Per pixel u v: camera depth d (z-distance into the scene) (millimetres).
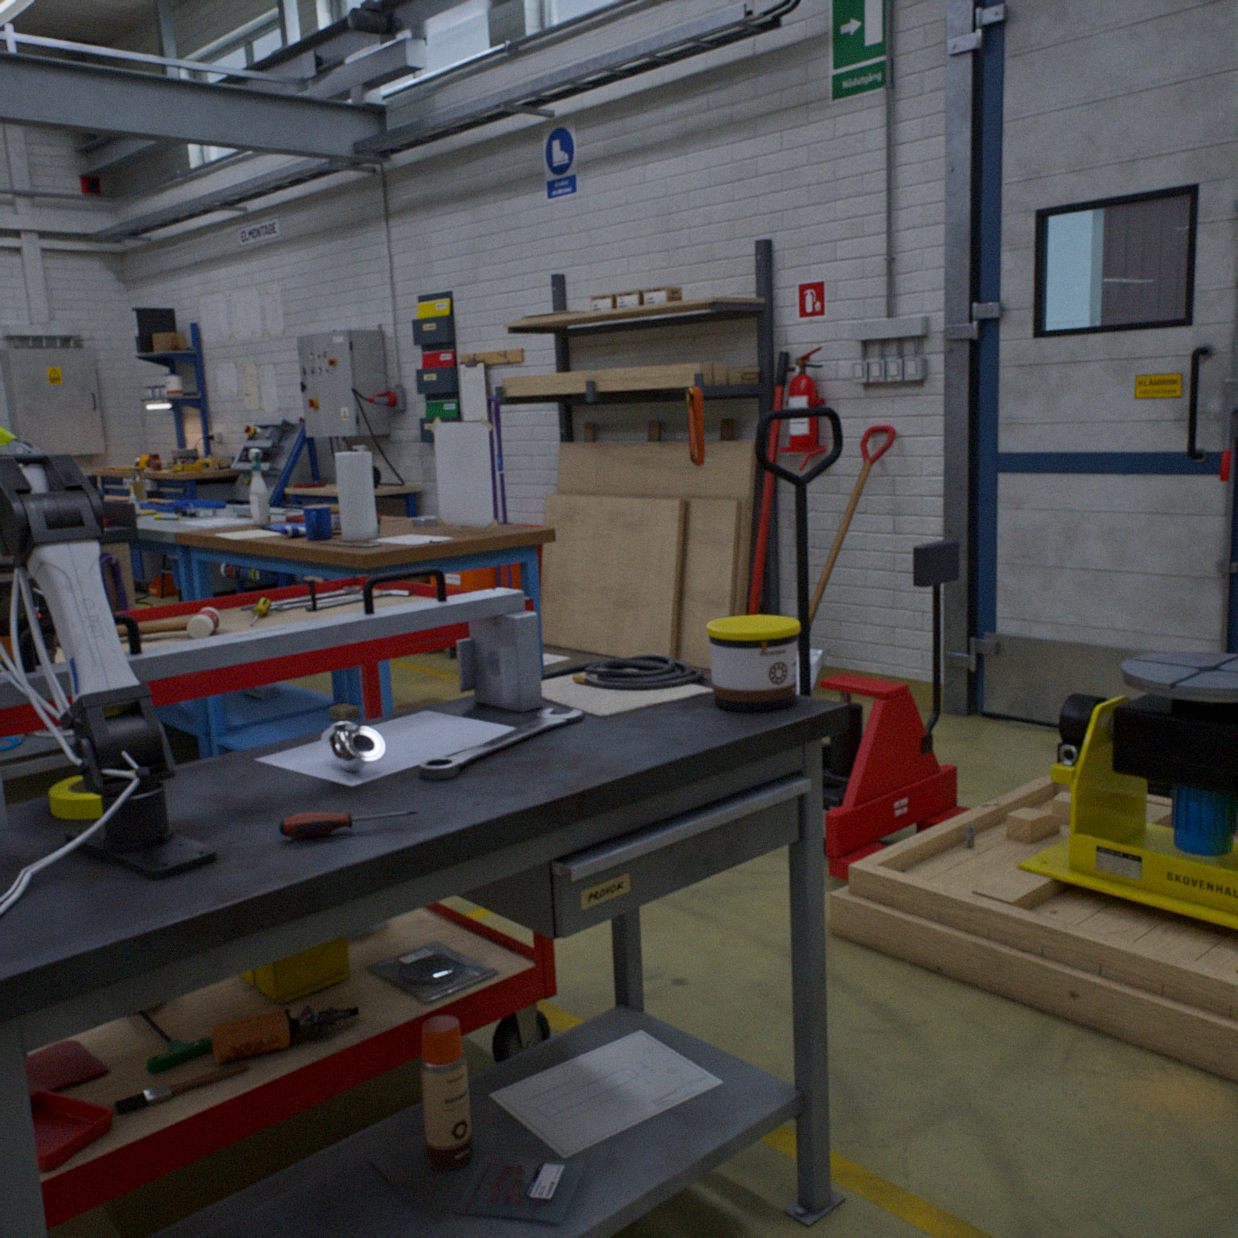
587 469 5917
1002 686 4557
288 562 3607
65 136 9466
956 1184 1969
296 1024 2092
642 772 1518
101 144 9268
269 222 8025
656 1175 1700
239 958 1212
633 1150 1758
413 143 6560
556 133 5877
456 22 6083
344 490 3530
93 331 9735
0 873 1275
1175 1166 1994
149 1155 1821
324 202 7502
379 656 1994
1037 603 4409
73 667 1314
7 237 9266
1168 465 3990
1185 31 3767
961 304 4434
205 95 6071
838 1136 2106
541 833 1418
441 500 3720
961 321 4444
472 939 2471
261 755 1663
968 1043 2380
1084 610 4283
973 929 2618
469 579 5910
